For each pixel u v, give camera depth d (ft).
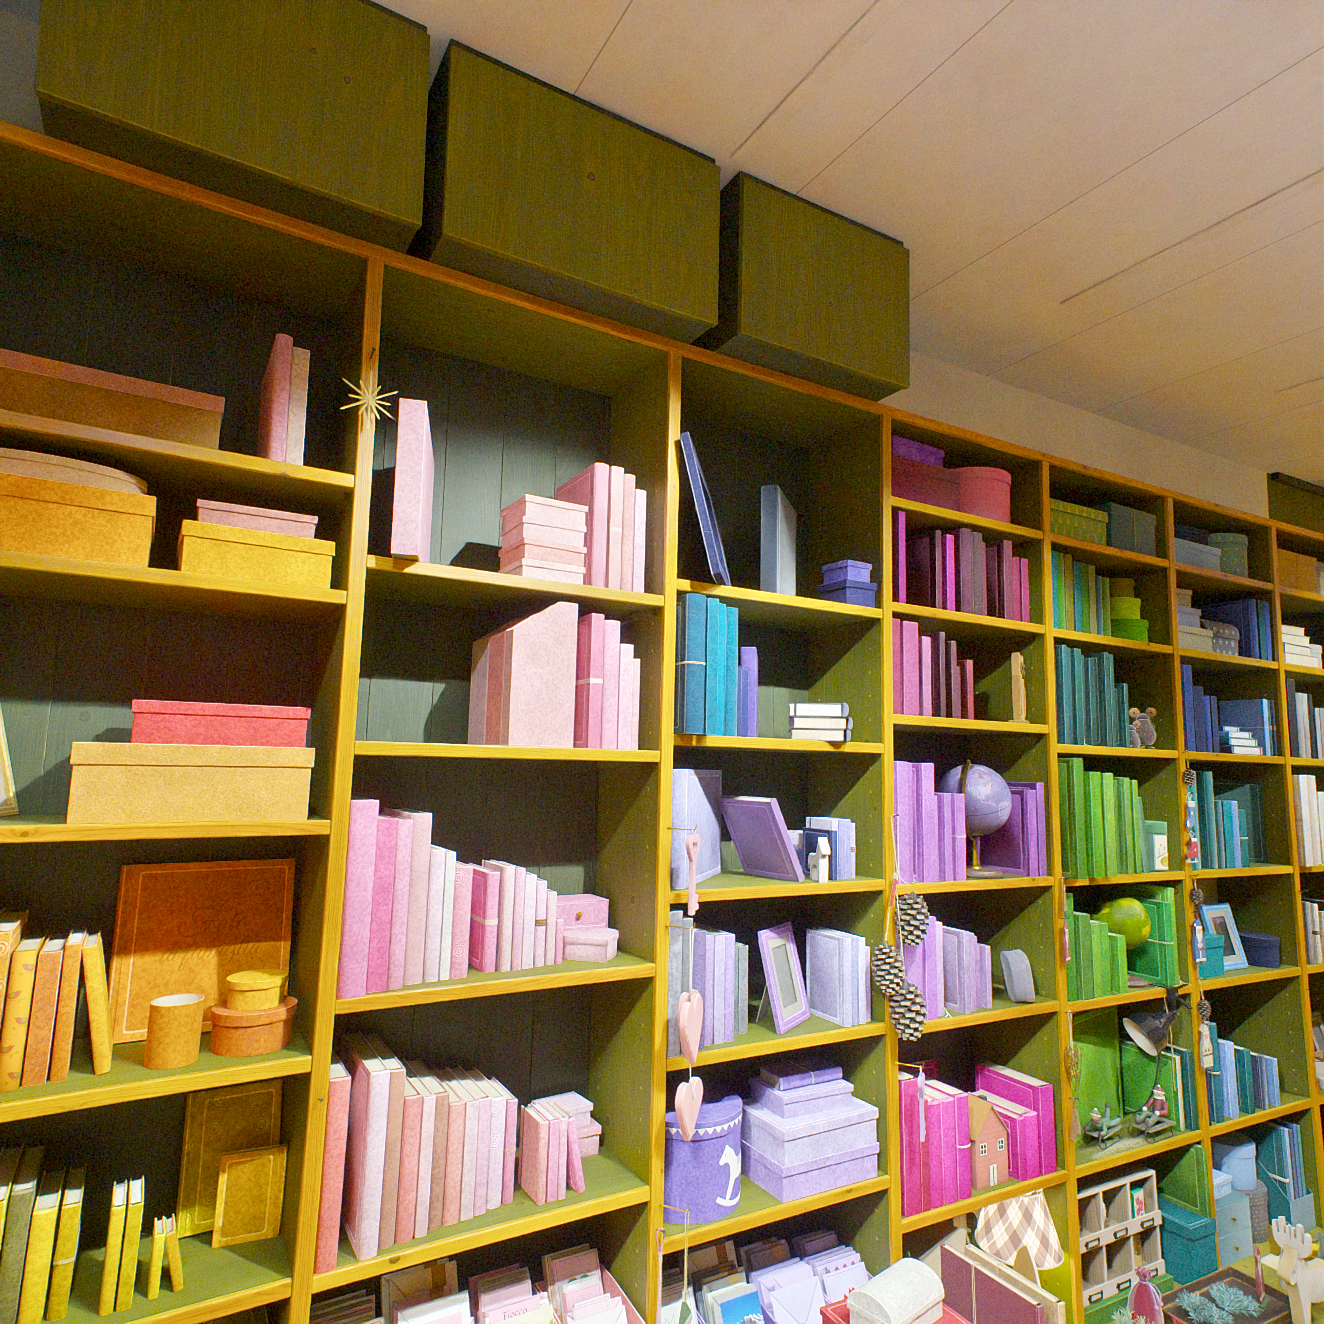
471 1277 6.007
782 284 6.857
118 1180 5.379
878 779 7.529
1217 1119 9.446
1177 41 5.659
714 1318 6.509
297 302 6.223
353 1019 6.107
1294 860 10.622
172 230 5.447
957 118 6.289
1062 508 9.139
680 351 6.775
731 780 7.889
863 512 7.967
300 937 5.773
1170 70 5.880
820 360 7.023
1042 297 8.564
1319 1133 10.266
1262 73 5.912
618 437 7.433
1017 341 9.421
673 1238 6.082
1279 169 6.805
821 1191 6.791
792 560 7.950
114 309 5.788
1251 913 10.958
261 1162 5.340
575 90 6.099
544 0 5.418
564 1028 6.873
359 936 5.221
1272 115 6.271
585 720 6.269
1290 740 10.983
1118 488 9.774
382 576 5.702
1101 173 6.839
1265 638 10.908
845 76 5.932
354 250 5.573
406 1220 5.316
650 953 6.277
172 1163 5.519
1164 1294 8.474
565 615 6.167
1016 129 6.390
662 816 6.322
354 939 5.205
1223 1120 9.491
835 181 6.950
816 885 6.991
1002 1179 7.851
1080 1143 8.730
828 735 7.177
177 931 5.492
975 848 8.332
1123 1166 8.985
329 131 5.178
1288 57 5.790
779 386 7.344
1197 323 9.028
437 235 5.643
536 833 6.902
